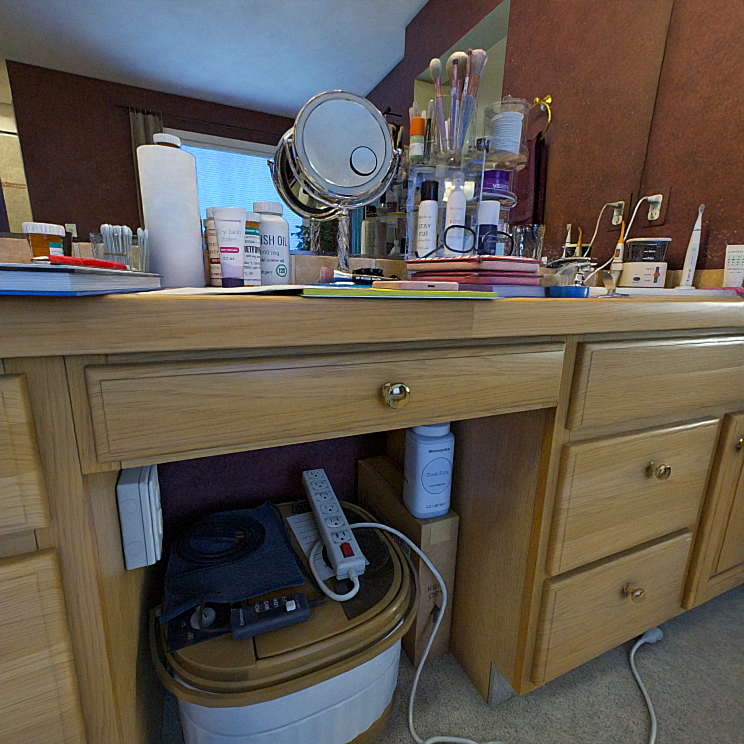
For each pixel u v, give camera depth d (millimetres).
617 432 679
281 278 805
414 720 783
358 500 1117
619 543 721
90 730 415
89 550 377
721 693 857
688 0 1209
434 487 817
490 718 790
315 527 844
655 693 851
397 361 450
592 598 723
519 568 702
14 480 325
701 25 1183
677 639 982
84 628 390
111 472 479
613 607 760
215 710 565
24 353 296
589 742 756
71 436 351
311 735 617
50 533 360
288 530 834
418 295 411
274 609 608
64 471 354
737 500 879
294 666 562
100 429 344
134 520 505
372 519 882
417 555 833
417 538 828
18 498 329
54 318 299
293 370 401
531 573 677
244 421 391
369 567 731
